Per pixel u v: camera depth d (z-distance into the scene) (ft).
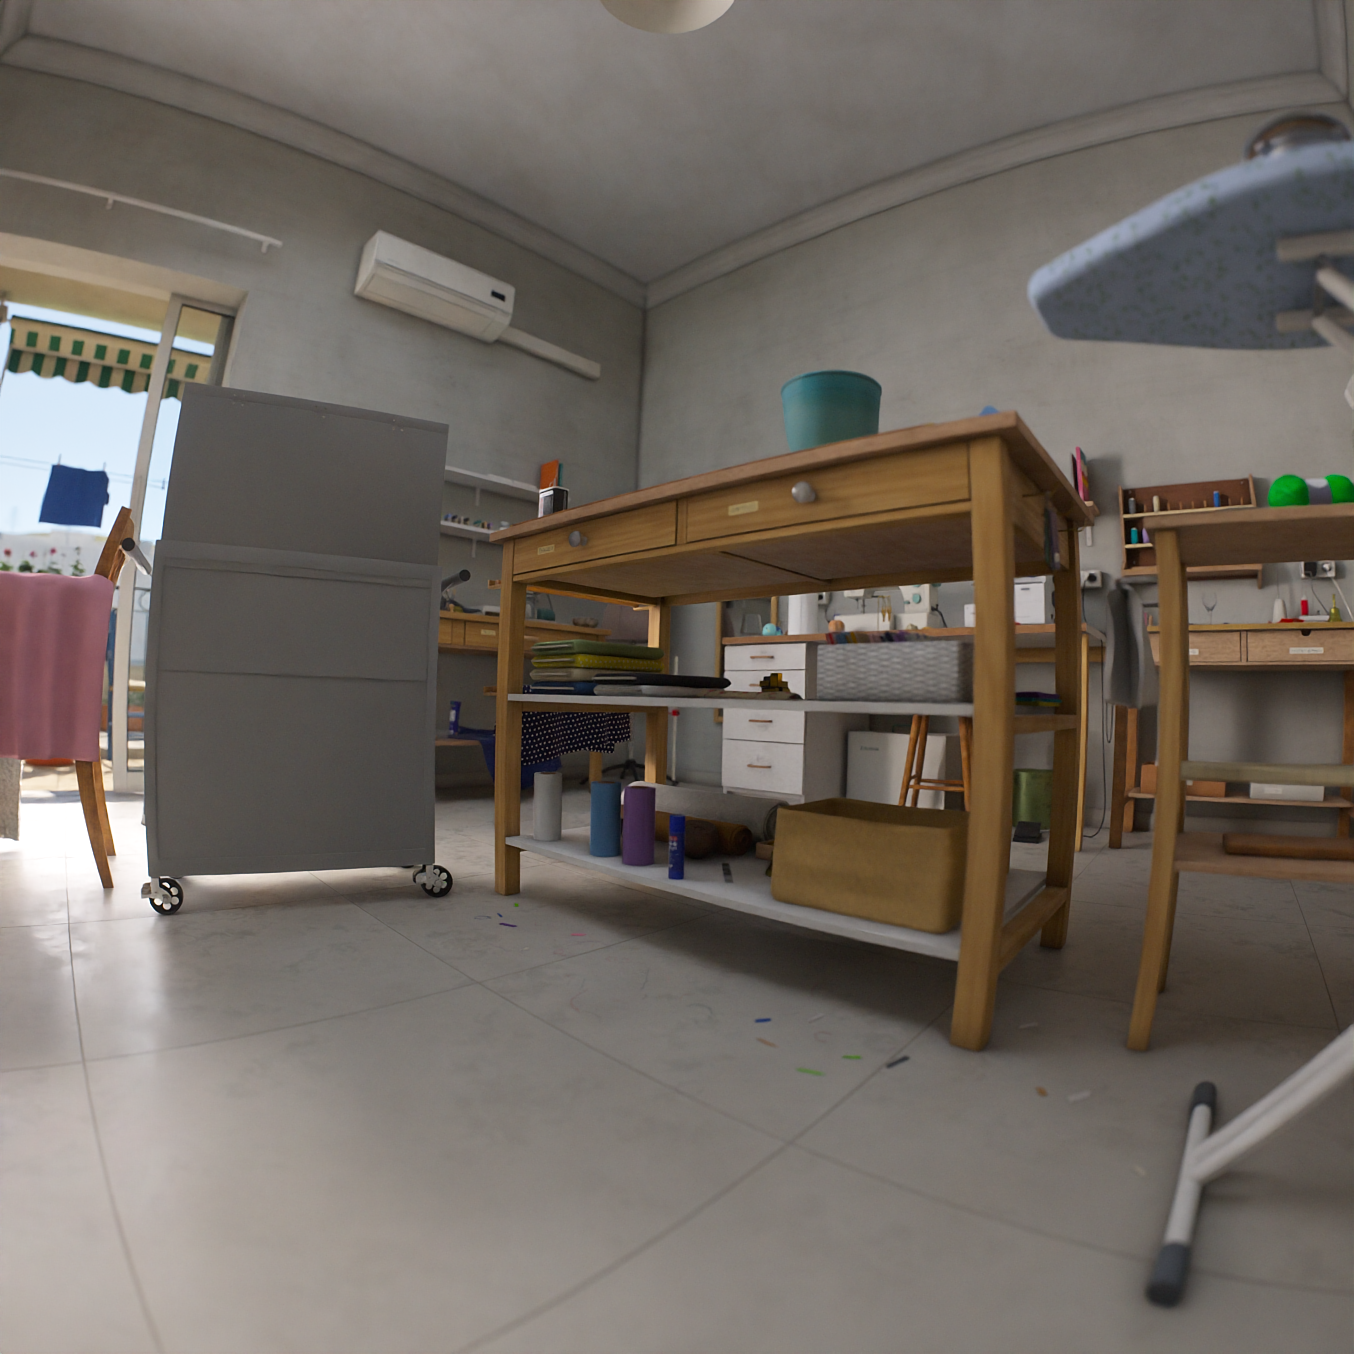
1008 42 6.688
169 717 3.862
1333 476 2.268
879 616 8.931
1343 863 2.194
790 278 11.705
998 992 3.358
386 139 8.936
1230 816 7.038
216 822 4.025
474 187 10.427
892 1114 2.283
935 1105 2.322
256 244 8.155
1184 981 3.205
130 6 4.938
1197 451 7.374
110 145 6.211
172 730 3.872
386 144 9.054
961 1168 1.911
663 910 4.935
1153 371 7.701
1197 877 5.354
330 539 4.503
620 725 6.411
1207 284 1.659
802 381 3.651
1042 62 6.901
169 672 3.865
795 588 5.459
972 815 2.830
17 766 4.531
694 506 3.969
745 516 3.719
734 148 9.586
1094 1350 1.057
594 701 4.479
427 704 4.910
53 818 5.849
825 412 3.597
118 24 5.148
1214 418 7.200
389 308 9.901
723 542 3.824
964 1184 1.824
